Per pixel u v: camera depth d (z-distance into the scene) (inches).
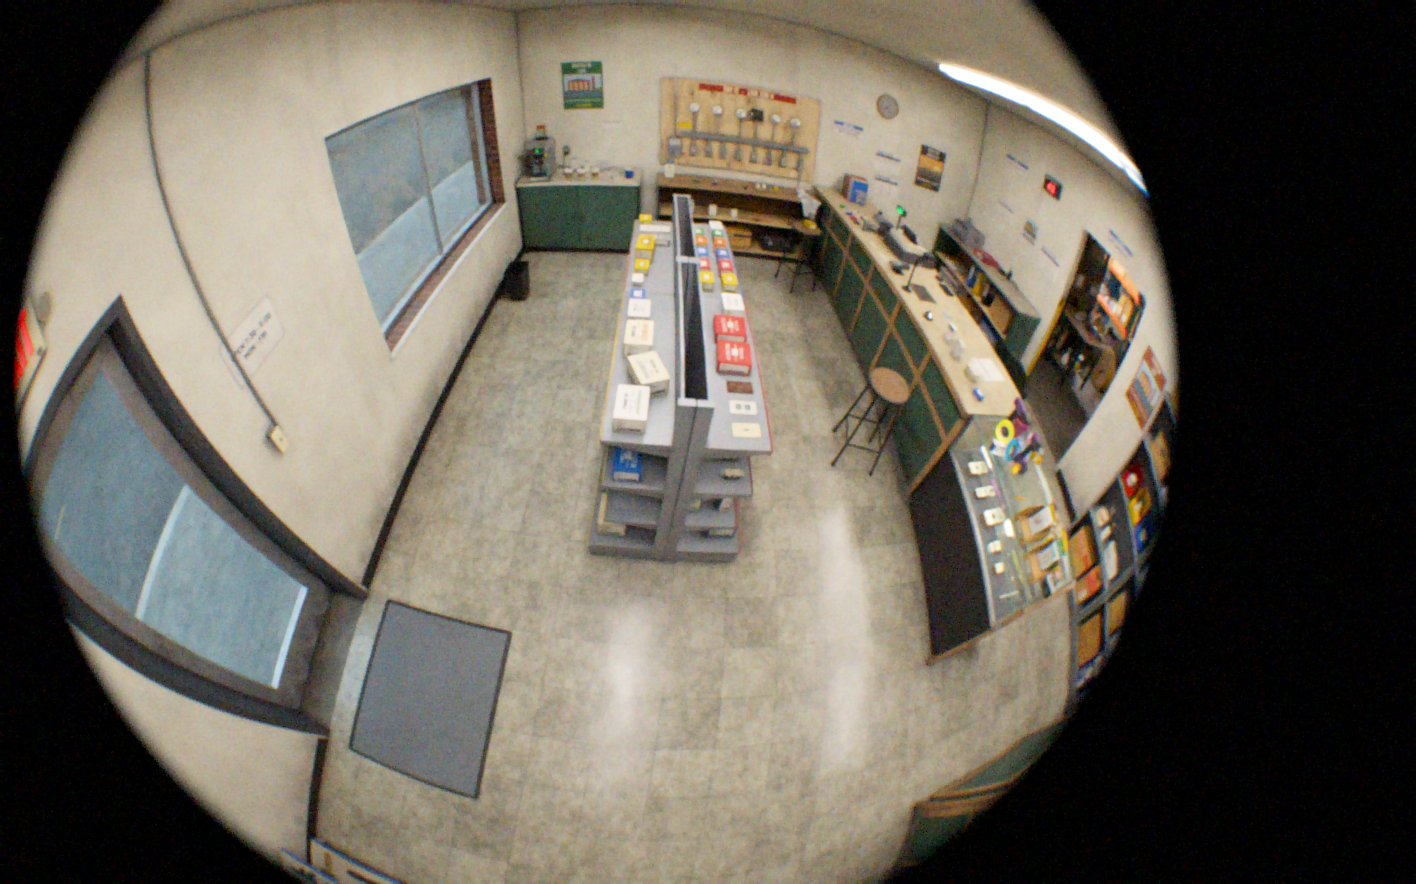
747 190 164.61
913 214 162.46
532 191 171.80
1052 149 65.72
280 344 58.97
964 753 35.14
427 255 202.14
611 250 190.31
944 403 80.10
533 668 73.84
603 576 89.40
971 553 59.54
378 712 61.99
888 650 66.42
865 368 129.38
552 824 46.29
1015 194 104.38
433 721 62.61
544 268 183.59
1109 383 101.17
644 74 146.28
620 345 78.38
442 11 80.13
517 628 80.50
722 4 104.62
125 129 14.62
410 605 82.82
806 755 52.76
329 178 63.61
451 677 70.87
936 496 79.27
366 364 86.78
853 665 66.22
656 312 85.30
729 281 88.84
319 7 39.78
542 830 44.95
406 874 28.15
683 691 68.88
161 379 32.89
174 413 35.68
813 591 81.66
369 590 84.54
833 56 120.00
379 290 181.11
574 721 65.07
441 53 88.60
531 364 139.54
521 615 82.75
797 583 83.79
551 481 108.07
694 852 38.72
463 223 150.85
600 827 45.83
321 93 52.68
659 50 136.97
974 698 46.78
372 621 78.78
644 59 141.06
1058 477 84.01
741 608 81.34
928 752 41.51
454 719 63.62
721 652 74.45
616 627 80.54
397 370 100.38
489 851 39.14
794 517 96.39
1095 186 44.87
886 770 42.83
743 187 167.36
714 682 69.61
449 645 76.36
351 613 79.47
